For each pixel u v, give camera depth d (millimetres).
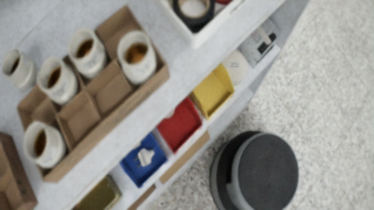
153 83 277
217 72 699
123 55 261
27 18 307
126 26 322
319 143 1260
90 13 333
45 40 323
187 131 675
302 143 1262
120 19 306
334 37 1447
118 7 334
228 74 641
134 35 256
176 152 643
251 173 820
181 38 318
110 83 300
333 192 1182
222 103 662
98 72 276
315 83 1357
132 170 646
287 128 1286
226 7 296
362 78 1367
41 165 236
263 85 1355
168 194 1202
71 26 327
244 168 826
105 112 290
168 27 323
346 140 1259
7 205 251
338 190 1183
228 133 1284
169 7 328
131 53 274
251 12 330
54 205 260
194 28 306
